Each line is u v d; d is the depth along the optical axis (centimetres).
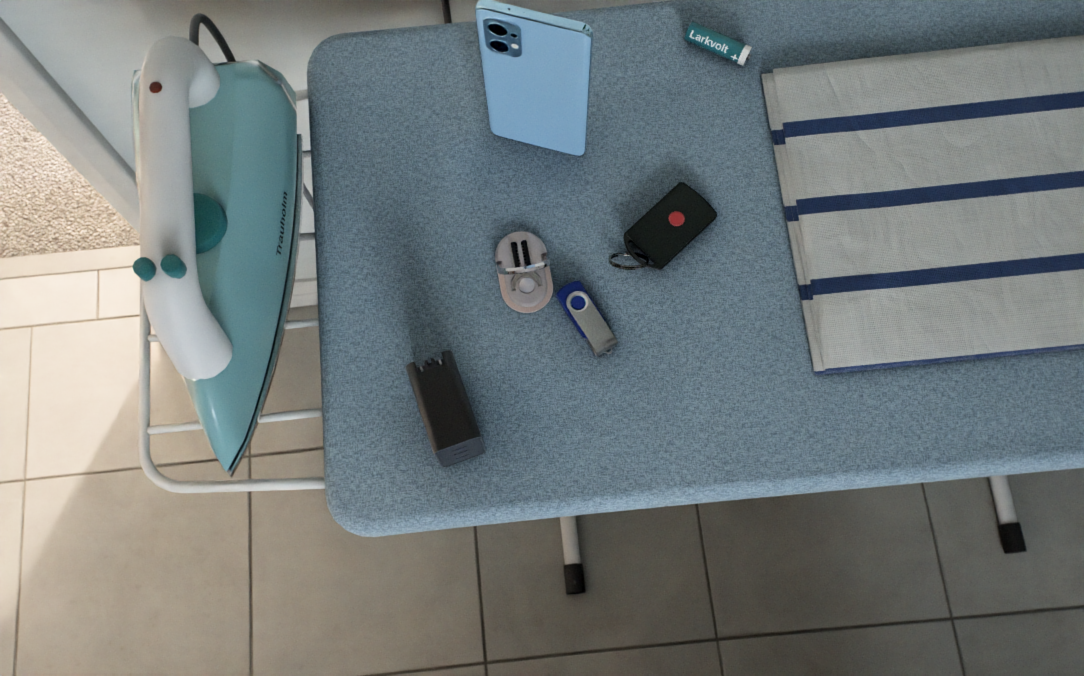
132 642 153.9
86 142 112.8
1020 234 74.5
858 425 71.4
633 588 154.3
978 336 72.5
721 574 154.6
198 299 64.3
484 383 72.9
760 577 154.4
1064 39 78.6
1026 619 152.0
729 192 76.6
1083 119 76.9
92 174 119.9
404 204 76.9
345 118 79.0
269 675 152.1
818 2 80.9
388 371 73.3
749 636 152.3
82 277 170.3
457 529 157.3
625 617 153.1
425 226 76.4
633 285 74.7
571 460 71.2
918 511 156.6
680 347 73.3
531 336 73.8
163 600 155.5
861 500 157.2
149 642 153.8
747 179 76.8
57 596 156.0
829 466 70.7
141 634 154.2
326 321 74.6
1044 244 74.2
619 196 76.7
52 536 158.6
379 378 73.1
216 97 73.3
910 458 70.7
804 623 152.4
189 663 152.8
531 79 69.1
